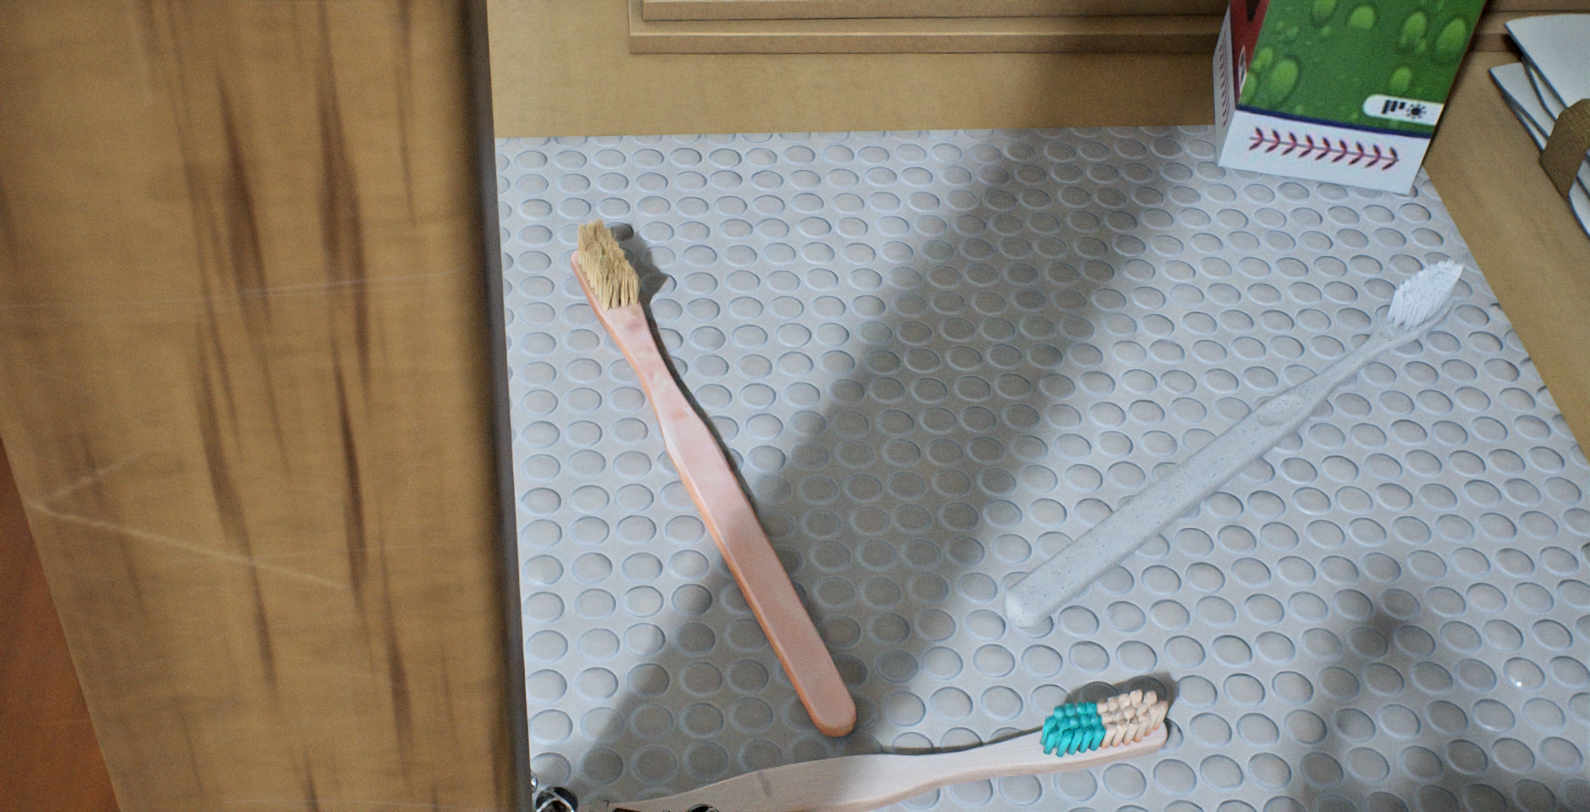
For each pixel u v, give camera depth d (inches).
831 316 21.17
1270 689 17.83
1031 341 21.07
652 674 17.52
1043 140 23.73
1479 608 18.68
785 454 19.61
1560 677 18.14
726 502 18.84
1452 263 21.56
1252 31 22.44
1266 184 23.36
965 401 20.33
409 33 5.68
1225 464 19.47
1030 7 24.99
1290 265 22.28
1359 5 21.60
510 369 20.25
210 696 7.72
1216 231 22.65
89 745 25.02
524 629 17.80
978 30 24.82
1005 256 22.08
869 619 18.13
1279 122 22.83
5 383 6.46
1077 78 24.73
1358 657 18.17
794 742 17.07
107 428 6.64
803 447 19.70
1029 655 17.94
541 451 19.44
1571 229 23.09
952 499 19.31
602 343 20.63
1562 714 17.82
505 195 22.33
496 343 7.08
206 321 6.36
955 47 24.89
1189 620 18.35
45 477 6.77
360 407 6.70
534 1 25.24
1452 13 21.52
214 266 6.20
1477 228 22.99
